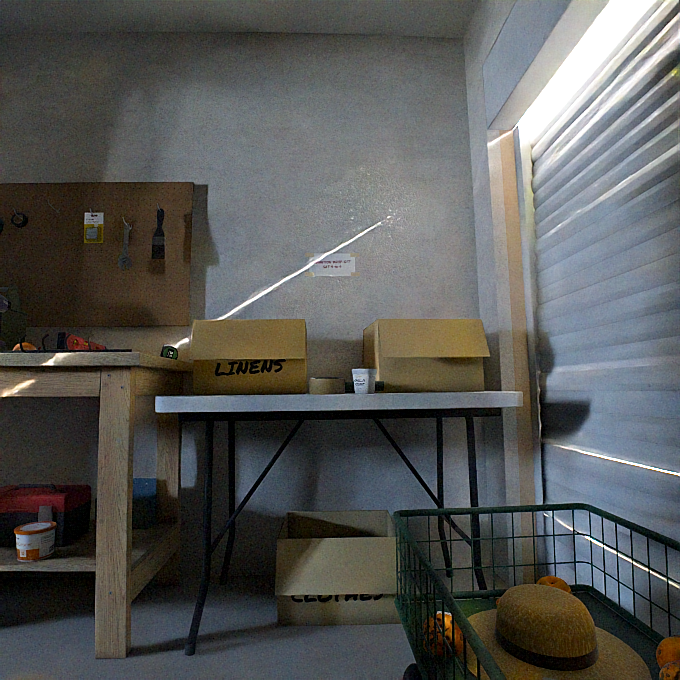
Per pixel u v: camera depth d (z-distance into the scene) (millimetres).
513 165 1866
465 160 2072
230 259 1965
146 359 1340
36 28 2011
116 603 1247
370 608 1427
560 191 1626
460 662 779
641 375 1179
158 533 1595
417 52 2122
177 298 1908
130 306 1894
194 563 1817
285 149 2034
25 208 1918
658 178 1132
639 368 1193
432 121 2085
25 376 1304
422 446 1916
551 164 1680
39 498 1449
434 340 1549
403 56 2116
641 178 1191
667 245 1104
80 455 1841
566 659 713
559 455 1577
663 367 1106
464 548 1877
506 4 1643
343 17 2015
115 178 1980
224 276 1955
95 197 1939
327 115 2062
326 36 2108
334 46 2104
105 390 1312
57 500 1453
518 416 1750
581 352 1481
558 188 1642
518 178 1839
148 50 2056
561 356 1603
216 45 2075
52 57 2030
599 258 1390
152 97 2031
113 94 2023
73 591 1656
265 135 2036
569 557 1489
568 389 1545
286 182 2016
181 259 1928
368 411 1364
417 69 2112
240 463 1871
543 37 1383
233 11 1968
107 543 1264
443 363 1579
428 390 1563
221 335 1516
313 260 1982
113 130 2004
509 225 1835
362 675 1161
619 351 1282
